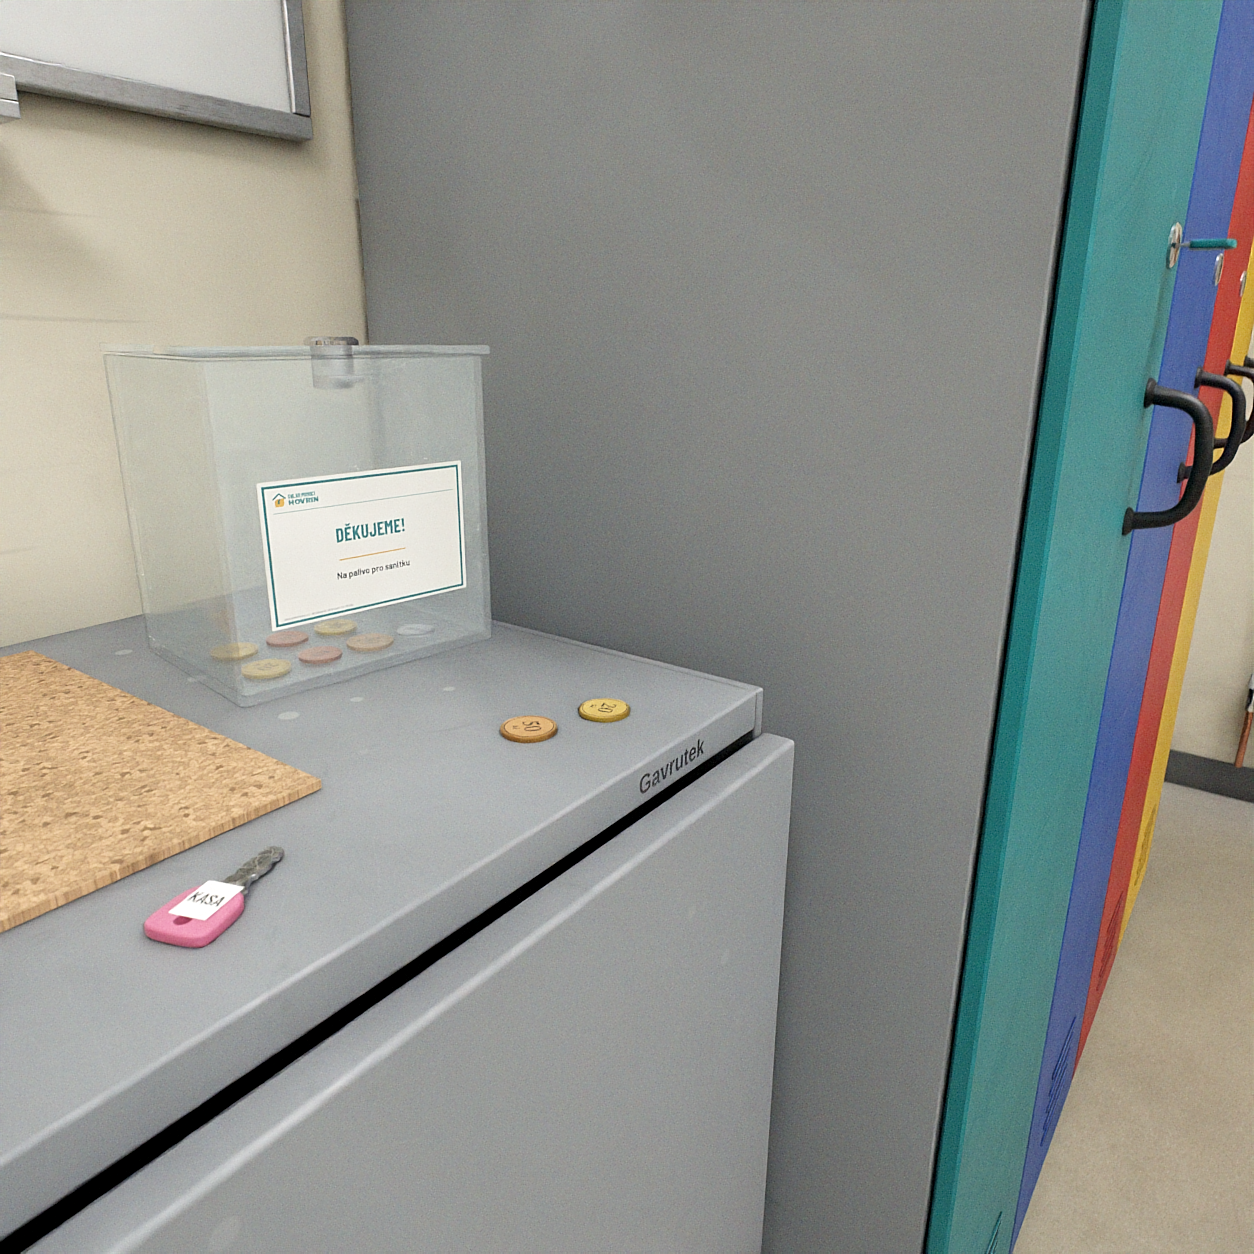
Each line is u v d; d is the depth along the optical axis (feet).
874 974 1.930
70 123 1.782
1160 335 2.113
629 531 2.036
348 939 0.961
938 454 1.601
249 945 0.950
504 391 2.155
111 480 1.962
